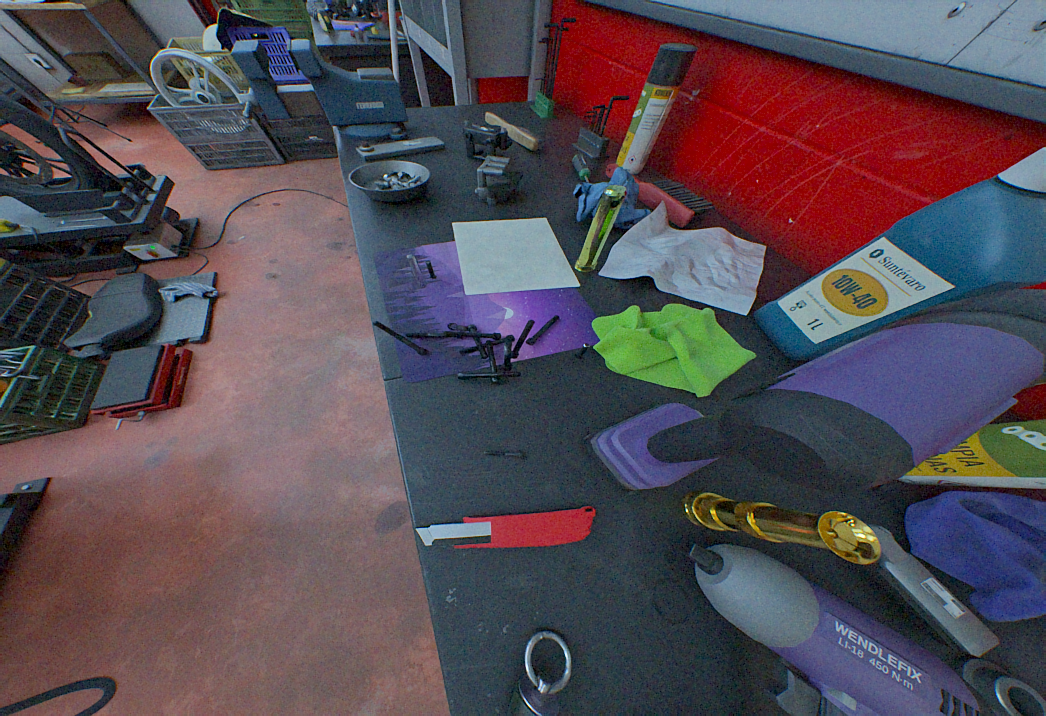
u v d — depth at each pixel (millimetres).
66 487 991
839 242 413
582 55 732
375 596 850
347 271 1643
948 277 228
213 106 1936
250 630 803
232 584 857
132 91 2492
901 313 259
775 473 111
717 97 489
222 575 869
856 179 377
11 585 844
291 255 1710
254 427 1125
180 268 1623
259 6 2062
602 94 717
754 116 452
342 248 1759
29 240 1349
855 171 375
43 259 1513
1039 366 108
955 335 114
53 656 765
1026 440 205
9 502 912
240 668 762
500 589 228
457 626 215
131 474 1019
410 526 951
